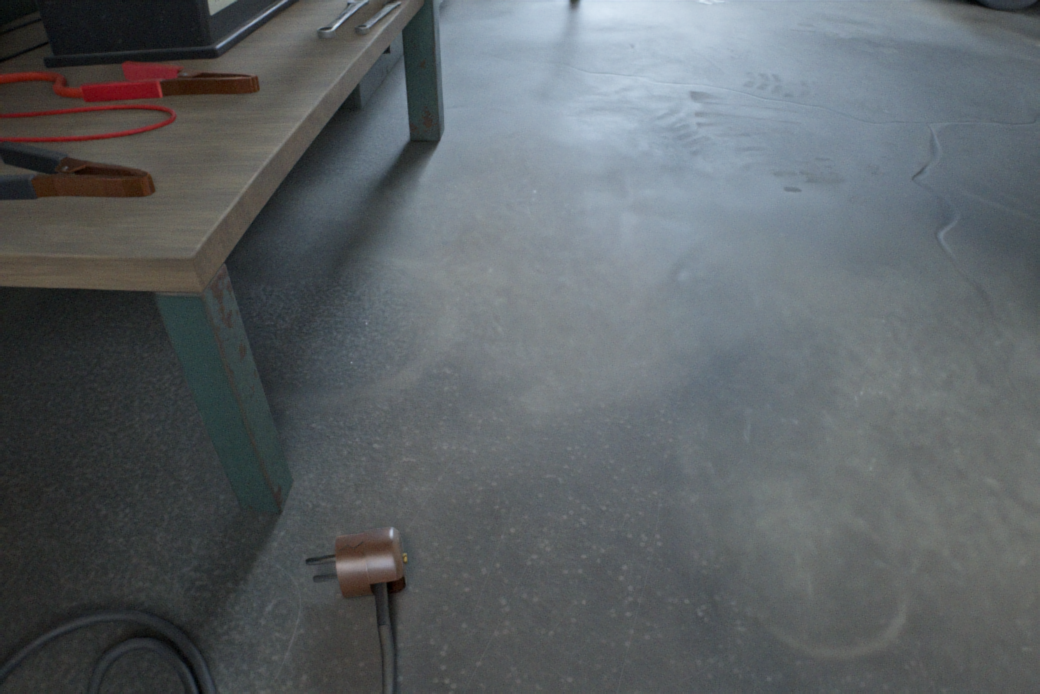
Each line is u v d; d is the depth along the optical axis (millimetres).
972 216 792
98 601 378
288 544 422
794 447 499
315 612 387
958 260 710
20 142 430
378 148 879
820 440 504
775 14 1528
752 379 556
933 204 810
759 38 1349
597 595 404
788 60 1239
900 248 724
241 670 354
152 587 390
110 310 604
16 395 511
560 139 908
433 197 777
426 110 868
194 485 454
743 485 471
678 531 441
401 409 520
